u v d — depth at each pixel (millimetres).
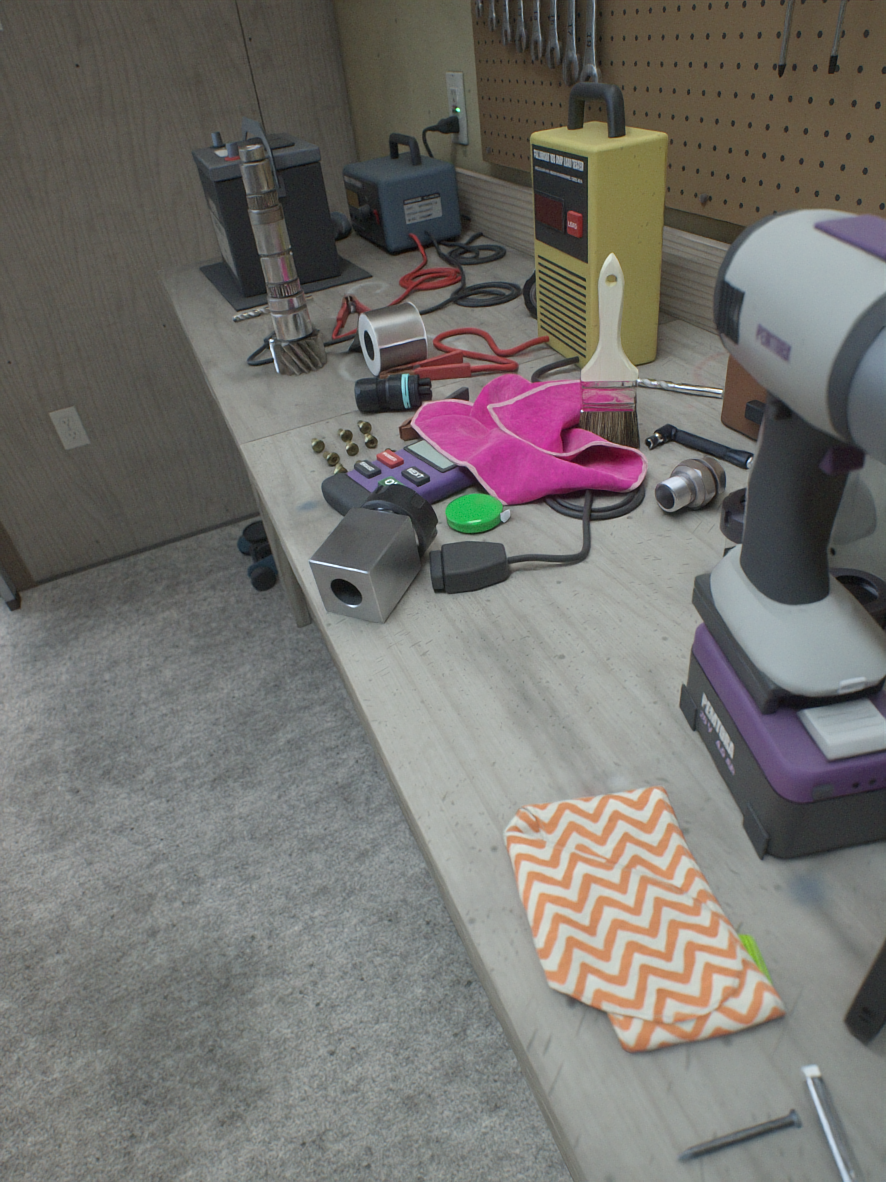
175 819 1550
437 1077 1121
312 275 1273
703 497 612
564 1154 936
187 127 1808
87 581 2282
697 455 698
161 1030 1221
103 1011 1256
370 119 1808
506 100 1168
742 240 319
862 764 341
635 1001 329
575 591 566
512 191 1252
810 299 269
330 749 1649
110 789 1633
